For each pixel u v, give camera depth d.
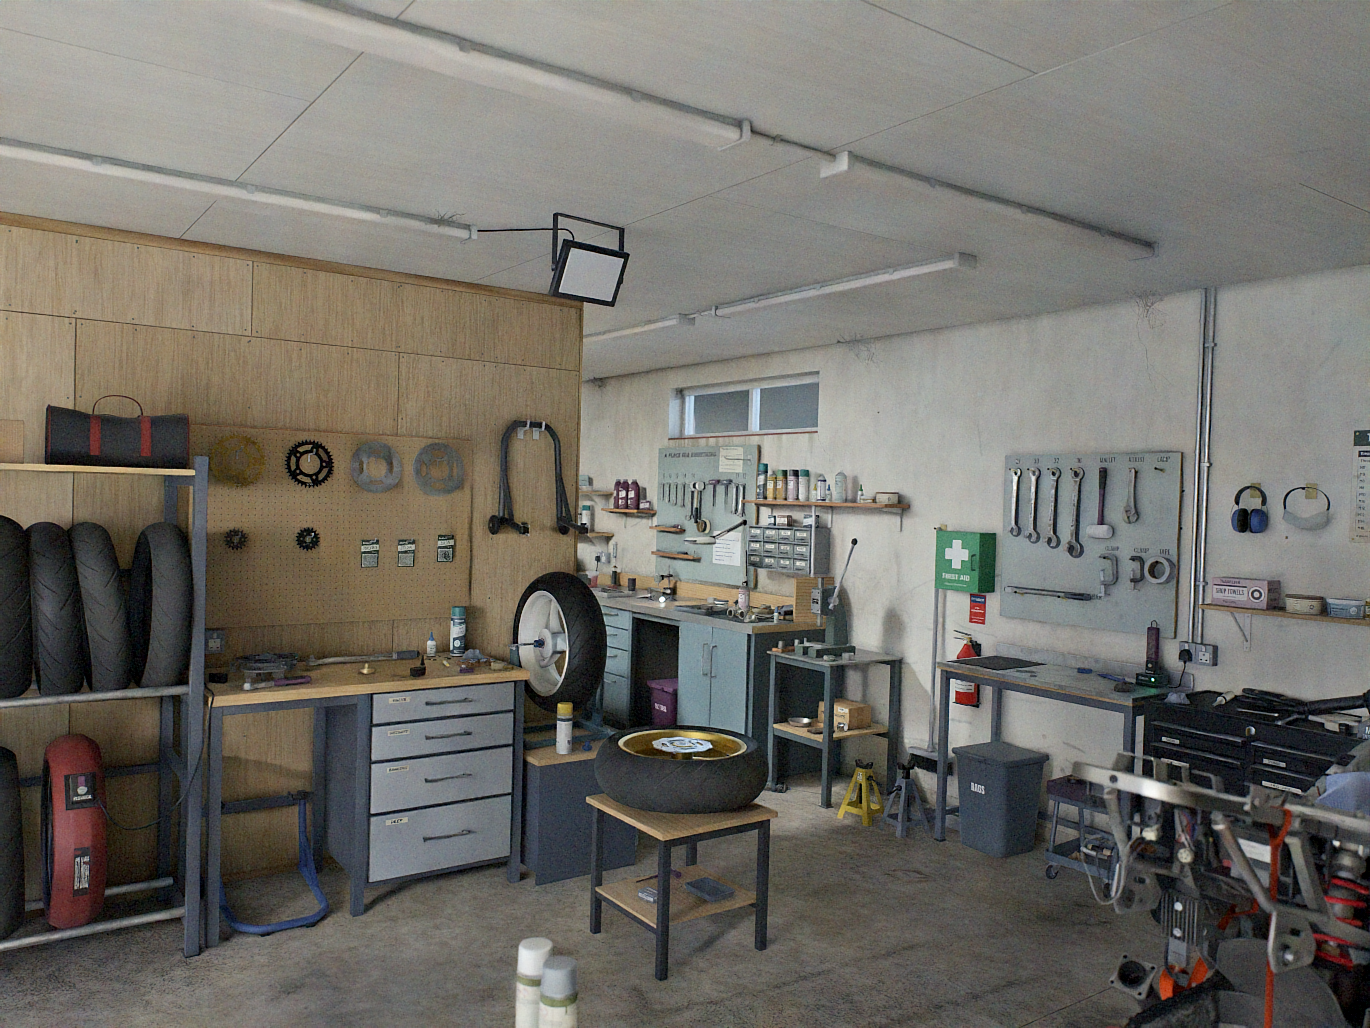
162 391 3.979
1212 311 4.336
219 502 4.093
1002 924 3.990
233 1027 3.076
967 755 4.810
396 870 3.960
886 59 2.203
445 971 3.471
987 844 4.774
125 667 3.390
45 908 3.480
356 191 3.298
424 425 4.587
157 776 4.013
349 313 4.381
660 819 3.563
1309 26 1.998
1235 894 1.983
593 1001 3.295
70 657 3.266
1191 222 3.386
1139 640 4.604
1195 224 3.408
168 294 3.980
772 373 6.671
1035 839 5.018
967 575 5.220
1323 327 4.004
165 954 3.538
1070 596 4.808
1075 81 2.287
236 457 4.120
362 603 4.435
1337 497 3.956
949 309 5.019
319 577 4.327
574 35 2.130
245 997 3.257
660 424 7.710
